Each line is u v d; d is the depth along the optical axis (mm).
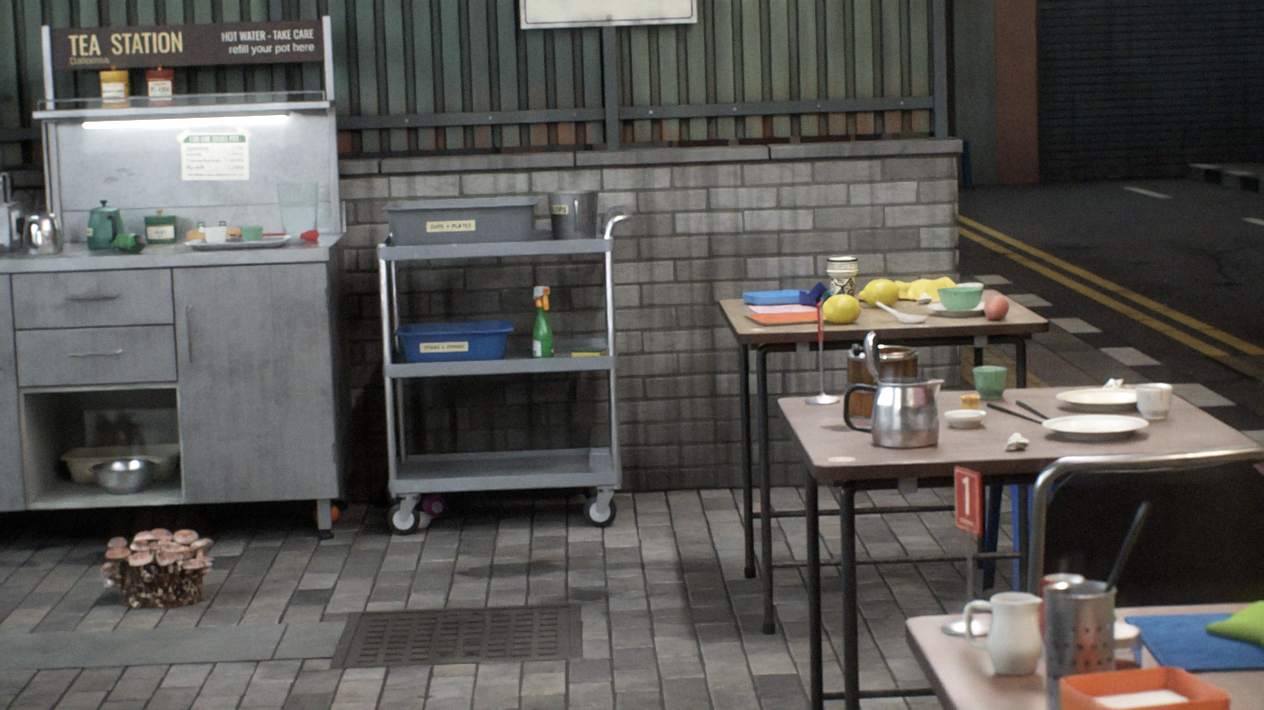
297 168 7993
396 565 7198
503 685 5805
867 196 8119
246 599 6819
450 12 8120
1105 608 2555
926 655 2884
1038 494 3642
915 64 8178
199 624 6538
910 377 4386
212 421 7503
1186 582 3700
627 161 8062
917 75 8183
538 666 5976
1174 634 2920
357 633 6387
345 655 6143
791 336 6056
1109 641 2563
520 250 7504
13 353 7463
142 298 7453
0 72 8104
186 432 7505
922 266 8150
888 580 6778
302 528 7806
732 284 8141
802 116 8189
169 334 7468
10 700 5835
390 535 7654
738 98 8199
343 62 8130
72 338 7462
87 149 7968
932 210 8129
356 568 7177
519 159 8052
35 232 7539
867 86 8183
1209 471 3664
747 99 8178
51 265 7420
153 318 7461
